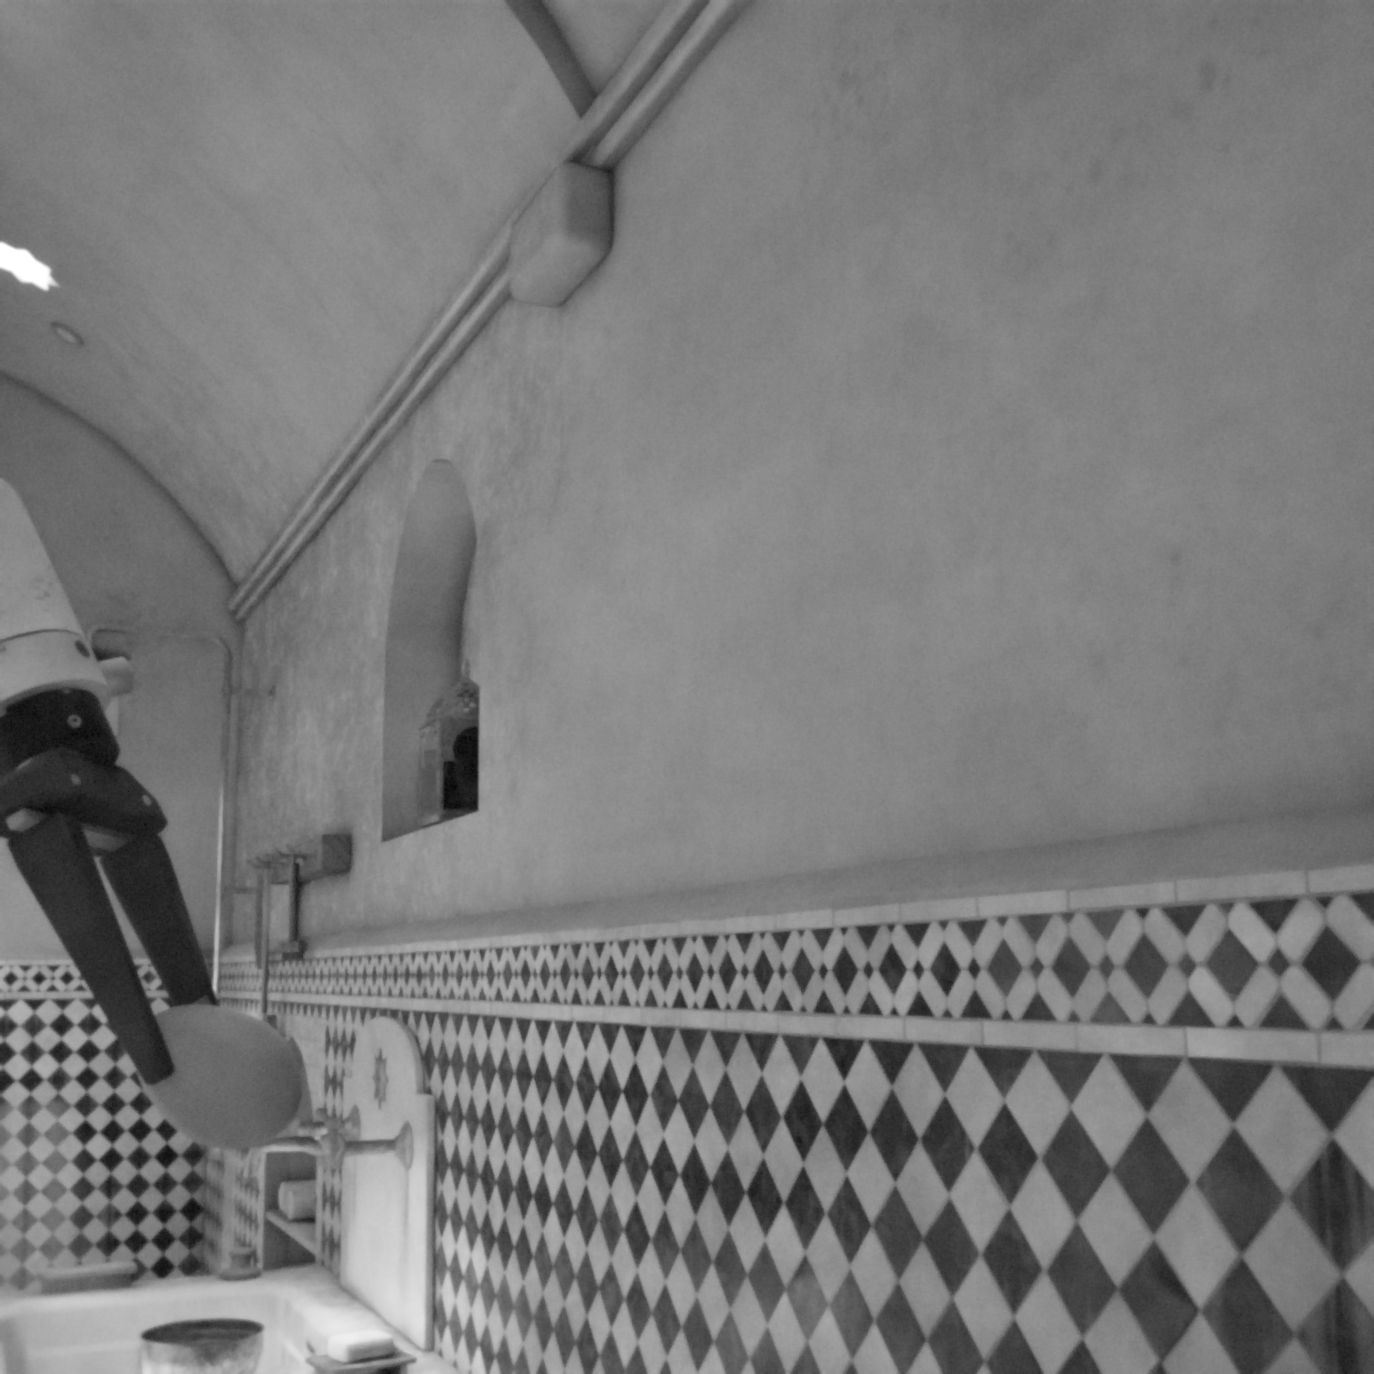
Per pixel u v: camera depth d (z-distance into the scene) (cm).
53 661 72.3
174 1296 265.7
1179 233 103.2
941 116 130.6
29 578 74.0
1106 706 107.1
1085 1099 98.2
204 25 257.1
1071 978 100.3
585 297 207.2
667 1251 152.8
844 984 125.7
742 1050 141.2
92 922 67.0
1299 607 91.8
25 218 347.8
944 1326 110.2
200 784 443.4
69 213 338.2
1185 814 99.4
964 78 127.8
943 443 127.4
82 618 437.1
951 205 128.5
